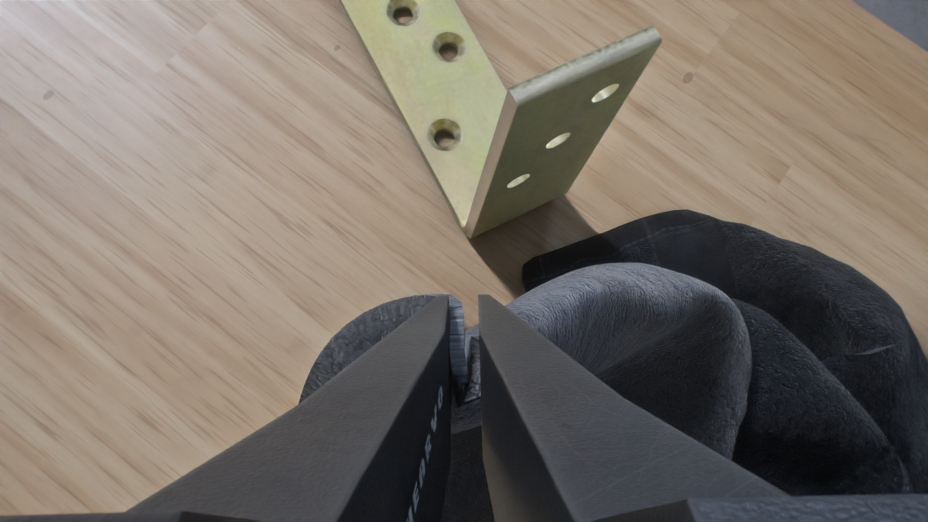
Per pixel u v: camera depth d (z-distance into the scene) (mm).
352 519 58
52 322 268
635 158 304
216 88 297
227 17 305
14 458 256
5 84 290
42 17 298
